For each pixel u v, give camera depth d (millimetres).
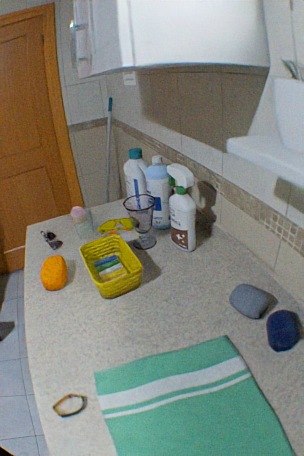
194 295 646
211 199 825
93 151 1941
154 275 722
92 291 688
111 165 2051
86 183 2042
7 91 1466
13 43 1278
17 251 2076
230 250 763
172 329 566
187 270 726
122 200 1121
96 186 2087
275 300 594
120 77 1361
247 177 621
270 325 488
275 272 607
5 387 1167
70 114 1738
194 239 771
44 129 1719
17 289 1957
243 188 650
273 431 311
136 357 511
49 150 1808
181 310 610
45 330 579
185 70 723
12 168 1752
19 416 1000
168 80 848
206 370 464
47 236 928
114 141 1951
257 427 329
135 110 1281
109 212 1044
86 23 474
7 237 1989
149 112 1109
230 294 590
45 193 1959
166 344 533
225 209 762
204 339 533
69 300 664
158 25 319
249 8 338
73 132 1812
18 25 1205
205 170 809
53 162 1864
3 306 1791
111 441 339
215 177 765
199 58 370
